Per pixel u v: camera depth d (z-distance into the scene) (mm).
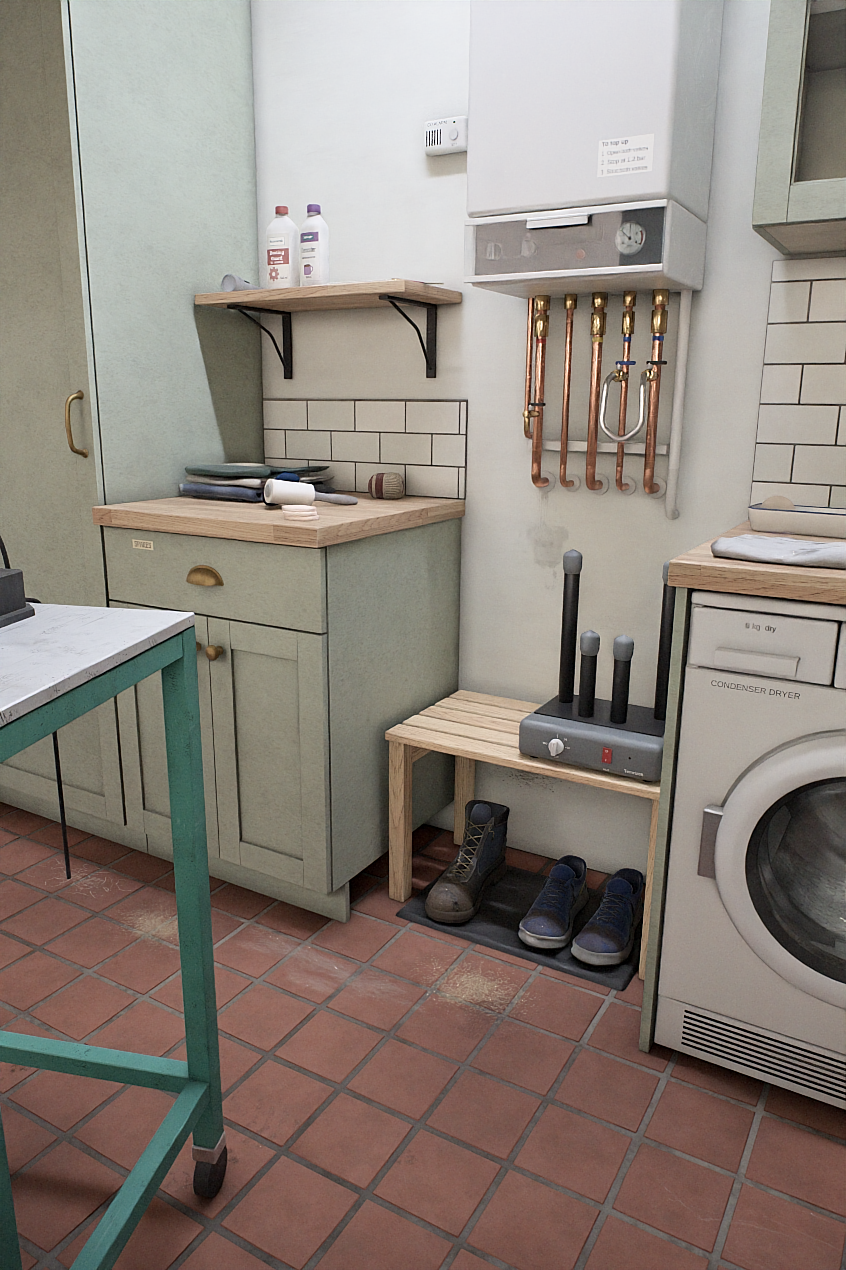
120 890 2163
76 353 1996
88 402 2009
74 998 1770
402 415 2273
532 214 1706
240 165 2298
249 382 2435
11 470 2205
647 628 2076
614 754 1769
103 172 1950
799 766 1355
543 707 1926
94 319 1982
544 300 1962
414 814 2249
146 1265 1222
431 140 2057
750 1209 1315
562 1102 1518
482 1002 1770
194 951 1223
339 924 2031
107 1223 1050
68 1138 1435
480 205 1754
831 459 1801
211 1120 1288
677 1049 1615
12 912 2065
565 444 2013
